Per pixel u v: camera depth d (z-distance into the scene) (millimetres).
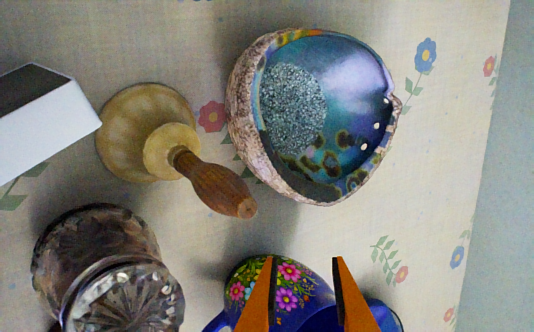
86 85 331
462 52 572
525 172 735
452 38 552
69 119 234
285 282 399
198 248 431
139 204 380
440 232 677
